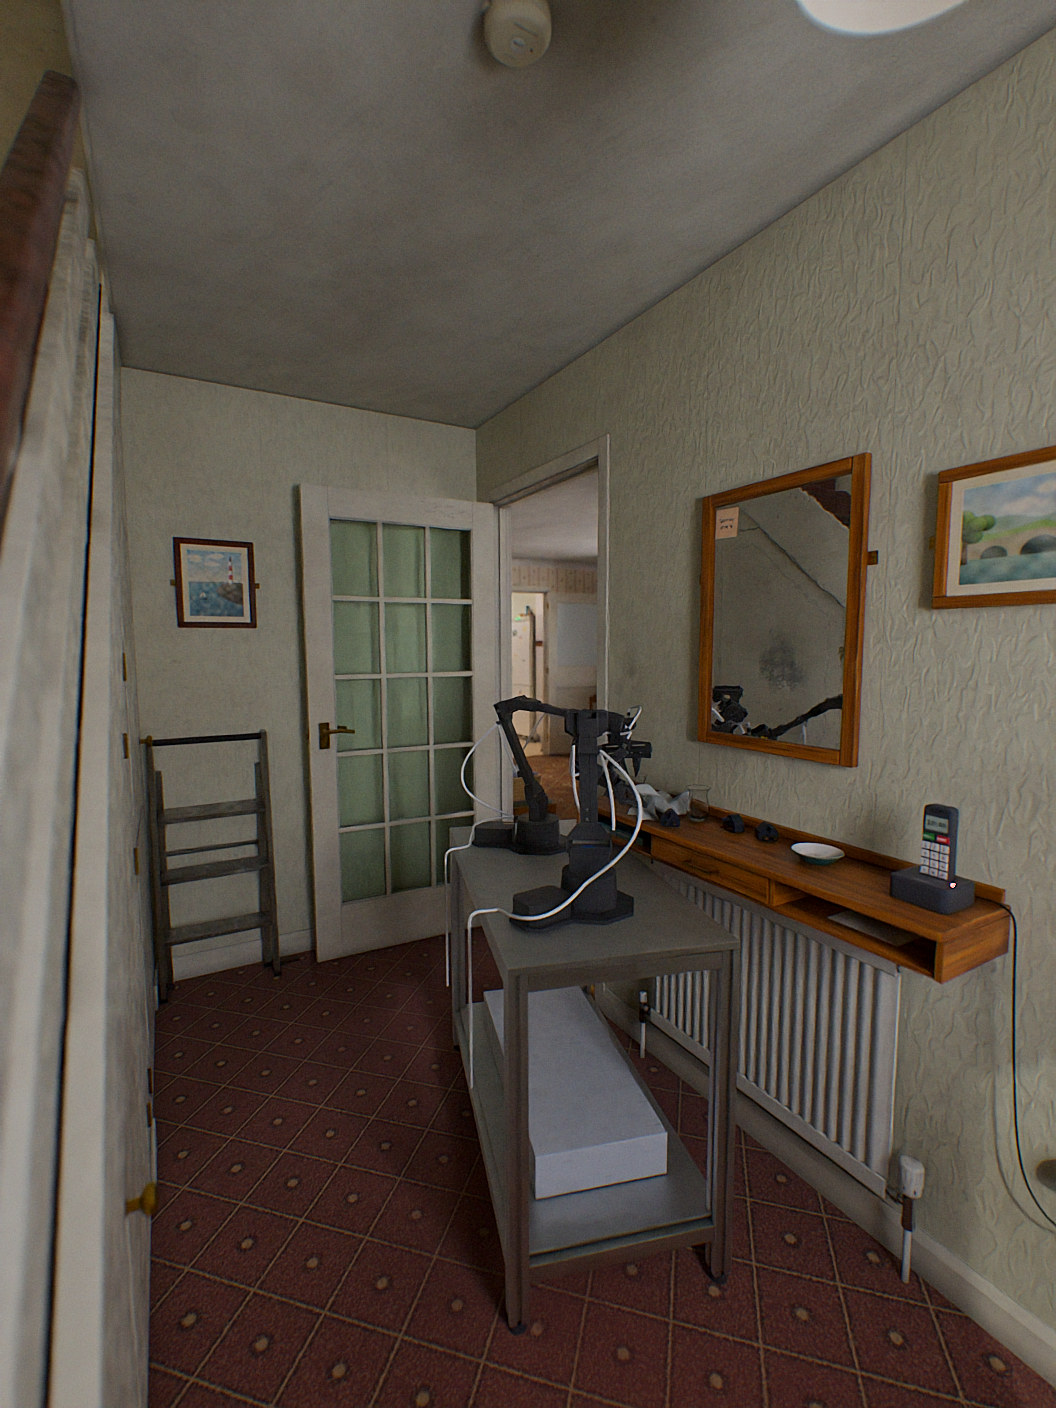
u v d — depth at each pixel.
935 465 1.266
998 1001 1.216
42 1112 0.478
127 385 2.353
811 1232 1.462
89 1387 0.538
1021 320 1.130
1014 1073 1.170
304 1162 1.668
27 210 0.640
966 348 1.208
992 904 1.192
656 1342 1.233
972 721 1.231
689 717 1.896
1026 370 1.128
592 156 1.346
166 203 1.482
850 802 1.460
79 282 1.139
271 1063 2.065
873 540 1.383
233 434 2.537
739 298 1.661
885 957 1.172
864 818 1.433
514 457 2.730
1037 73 1.093
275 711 2.698
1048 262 1.093
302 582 2.587
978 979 1.245
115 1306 0.666
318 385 2.516
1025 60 1.107
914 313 1.286
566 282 1.812
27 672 0.514
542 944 1.268
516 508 4.776
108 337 1.846
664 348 1.910
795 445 1.539
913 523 1.308
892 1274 1.364
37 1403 0.416
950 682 1.262
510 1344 1.231
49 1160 0.492
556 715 1.903
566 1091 1.570
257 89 1.181
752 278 1.623
